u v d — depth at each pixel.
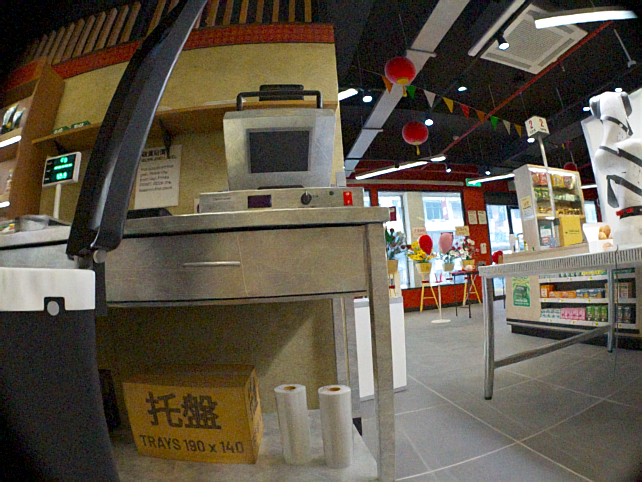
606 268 0.877
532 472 0.830
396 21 2.812
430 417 1.522
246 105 1.222
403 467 1.067
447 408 1.606
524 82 3.657
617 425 0.898
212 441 0.837
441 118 4.537
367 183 6.996
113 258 0.675
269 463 0.857
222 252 0.725
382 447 0.738
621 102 0.907
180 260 0.707
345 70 3.213
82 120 1.286
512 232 7.546
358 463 0.849
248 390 0.942
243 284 0.727
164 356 1.285
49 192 1.226
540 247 2.885
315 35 1.544
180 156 1.368
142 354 1.266
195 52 1.424
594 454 0.782
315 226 0.782
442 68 3.677
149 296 0.685
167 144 1.319
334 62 1.545
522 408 1.396
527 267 1.273
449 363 2.529
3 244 0.579
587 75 3.257
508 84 3.905
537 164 6.315
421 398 1.822
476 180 6.995
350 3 2.175
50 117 1.196
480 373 2.130
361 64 3.625
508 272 1.409
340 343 1.362
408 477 0.990
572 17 1.746
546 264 1.153
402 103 4.276
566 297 2.492
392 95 3.541
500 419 1.335
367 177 7.009
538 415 1.265
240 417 0.858
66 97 1.269
